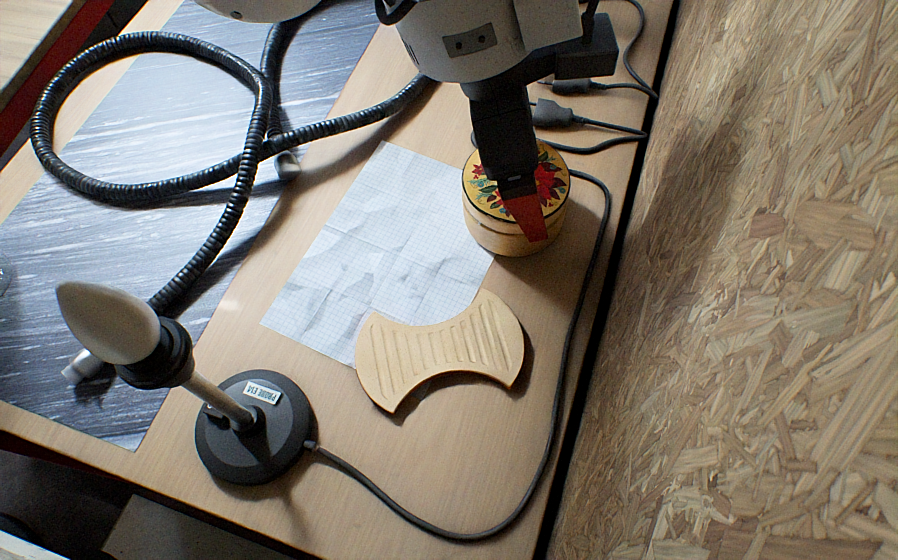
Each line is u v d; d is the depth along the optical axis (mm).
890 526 93
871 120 140
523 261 566
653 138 599
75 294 251
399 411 500
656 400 266
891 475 96
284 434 471
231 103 660
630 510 252
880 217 123
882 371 107
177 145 633
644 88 648
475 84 407
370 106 658
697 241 280
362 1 738
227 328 535
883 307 113
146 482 473
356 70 683
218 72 682
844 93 161
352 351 525
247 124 646
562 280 557
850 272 129
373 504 466
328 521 460
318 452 476
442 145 632
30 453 803
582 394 548
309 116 650
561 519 439
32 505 1210
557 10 330
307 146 631
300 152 627
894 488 95
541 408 501
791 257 164
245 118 650
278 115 637
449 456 483
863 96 149
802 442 127
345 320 538
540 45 351
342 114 652
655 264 374
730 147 270
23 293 551
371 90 669
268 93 608
